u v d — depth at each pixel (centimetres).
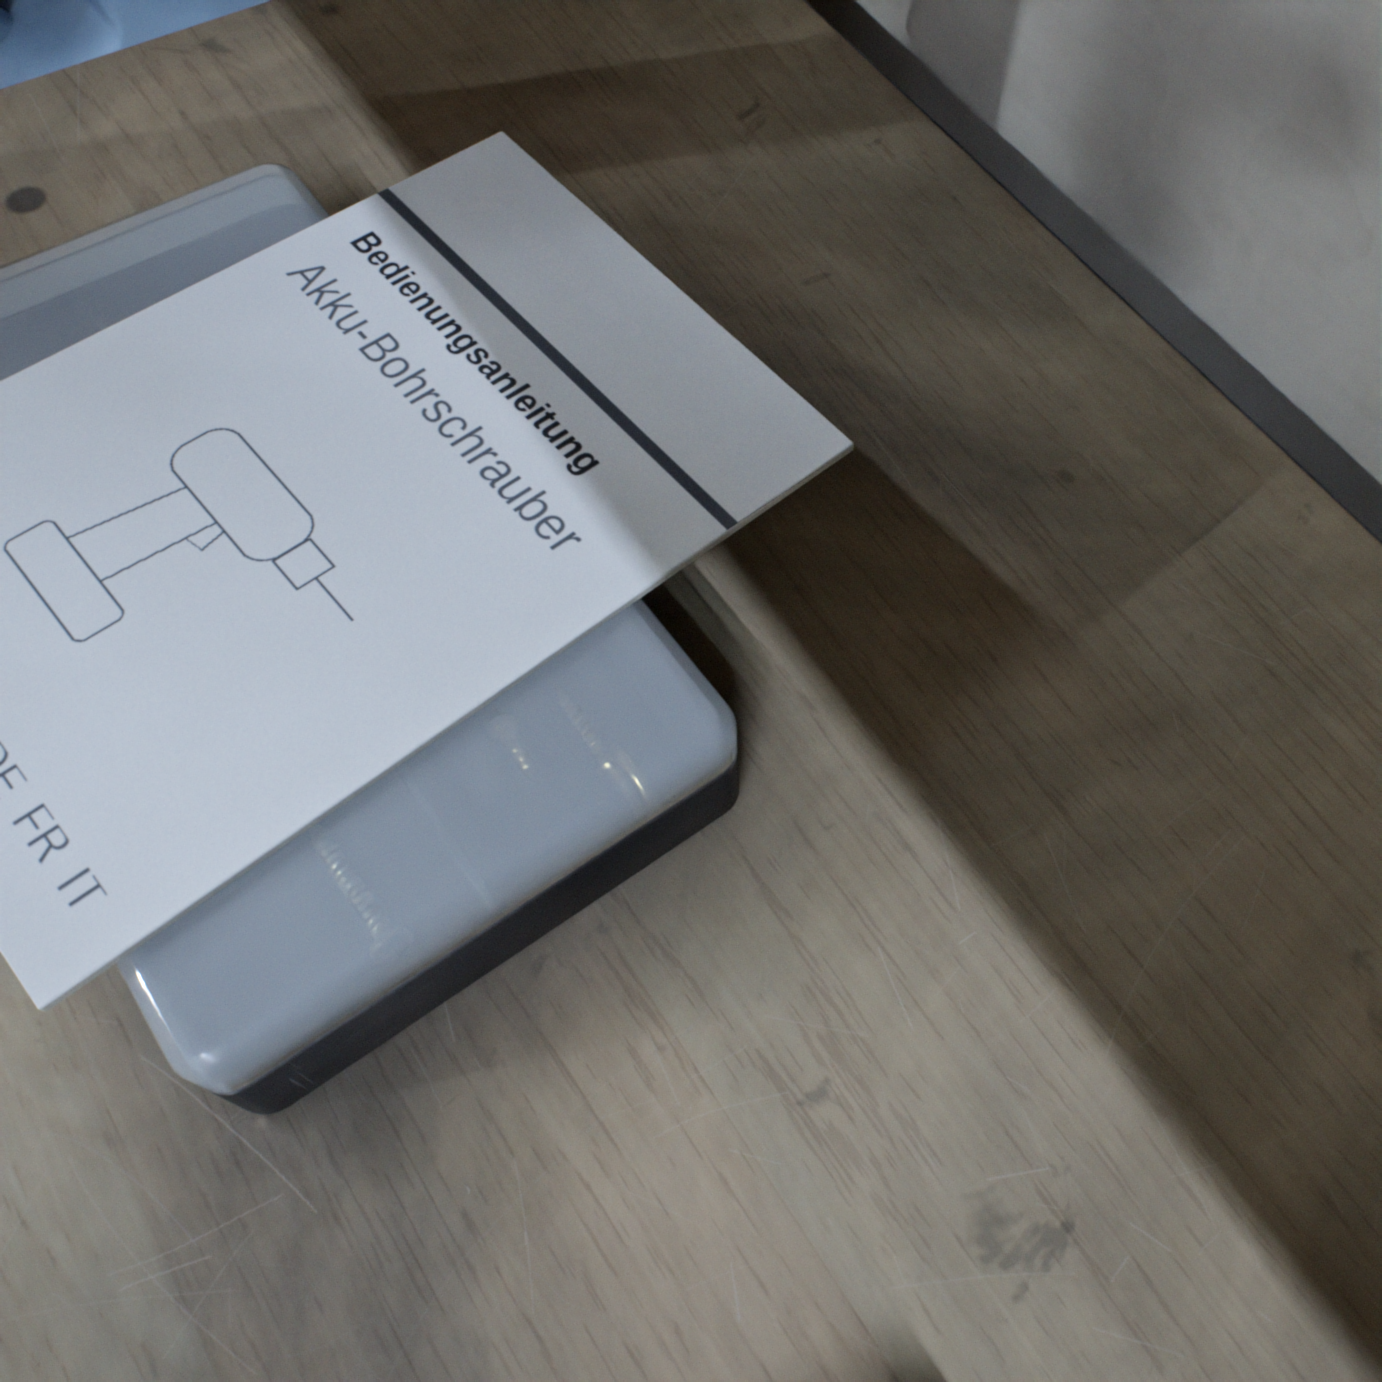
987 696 34.7
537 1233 27.6
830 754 33.5
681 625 35.1
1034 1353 27.1
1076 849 32.7
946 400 39.6
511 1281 27.1
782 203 43.3
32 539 29.6
